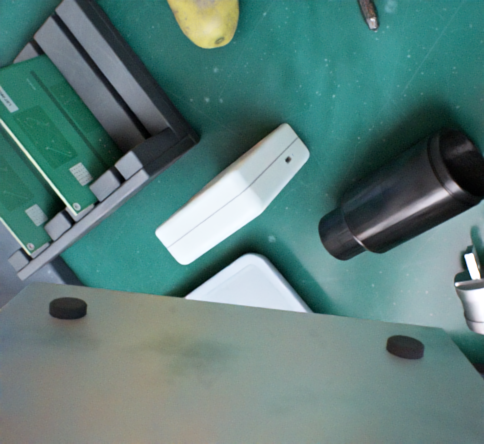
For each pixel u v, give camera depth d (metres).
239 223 0.338
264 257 0.443
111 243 0.504
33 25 0.447
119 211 0.487
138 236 0.489
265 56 0.388
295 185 0.416
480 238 0.381
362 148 0.387
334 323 0.114
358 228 0.361
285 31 0.376
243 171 0.333
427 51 0.349
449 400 0.088
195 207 0.344
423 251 0.400
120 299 0.113
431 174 0.322
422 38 0.347
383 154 0.384
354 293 0.433
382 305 0.428
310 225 0.424
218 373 0.089
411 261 0.406
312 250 0.432
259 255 0.433
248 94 0.403
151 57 0.419
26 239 0.418
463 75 0.347
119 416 0.075
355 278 0.428
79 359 0.088
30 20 0.446
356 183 0.373
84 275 0.531
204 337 0.101
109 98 0.422
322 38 0.369
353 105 0.378
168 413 0.076
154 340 0.097
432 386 0.092
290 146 0.383
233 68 0.399
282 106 0.397
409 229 0.347
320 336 0.107
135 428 0.072
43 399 0.076
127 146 0.433
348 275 0.429
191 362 0.091
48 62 0.429
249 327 0.107
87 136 0.422
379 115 0.375
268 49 0.385
